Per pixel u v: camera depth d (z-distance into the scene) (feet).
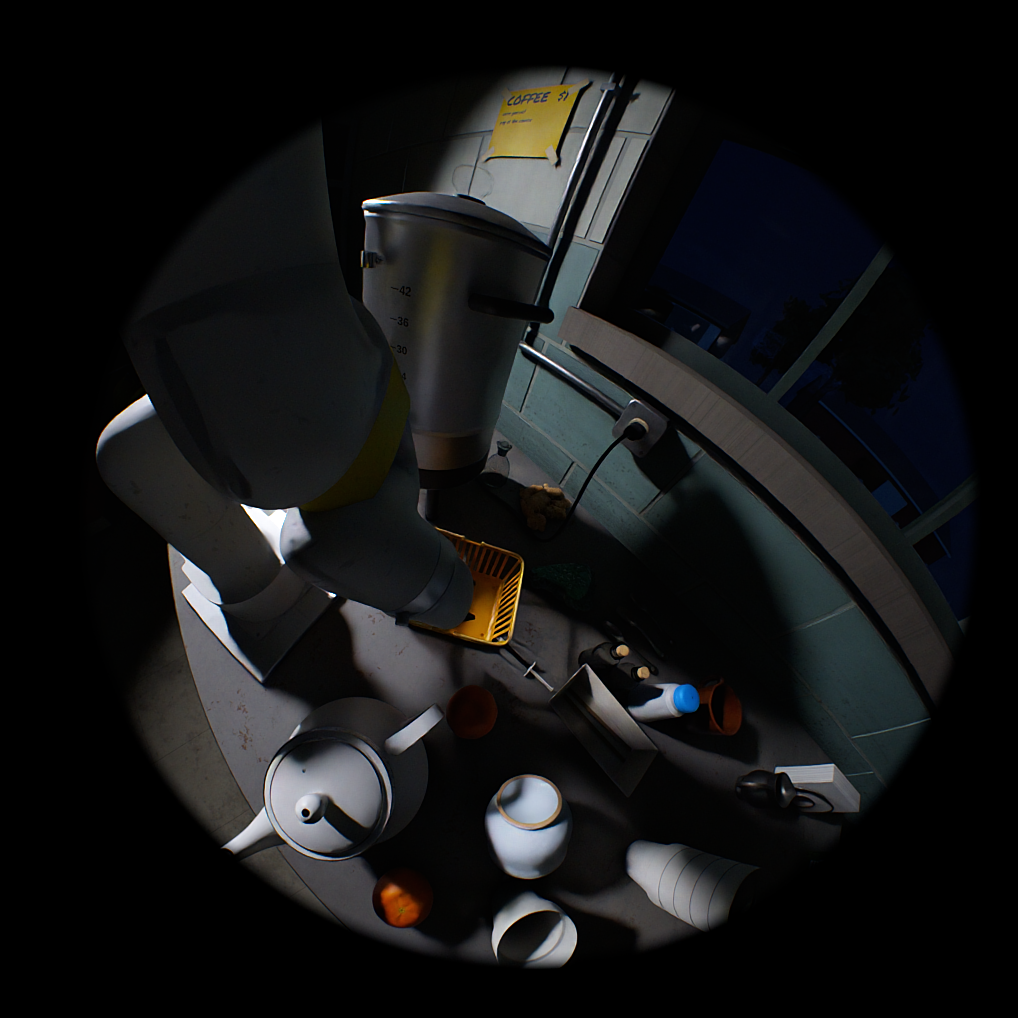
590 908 0.551
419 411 0.960
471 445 1.209
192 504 0.462
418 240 0.532
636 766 0.957
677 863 0.529
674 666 1.422
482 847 0.663
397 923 0.338
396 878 0.459
